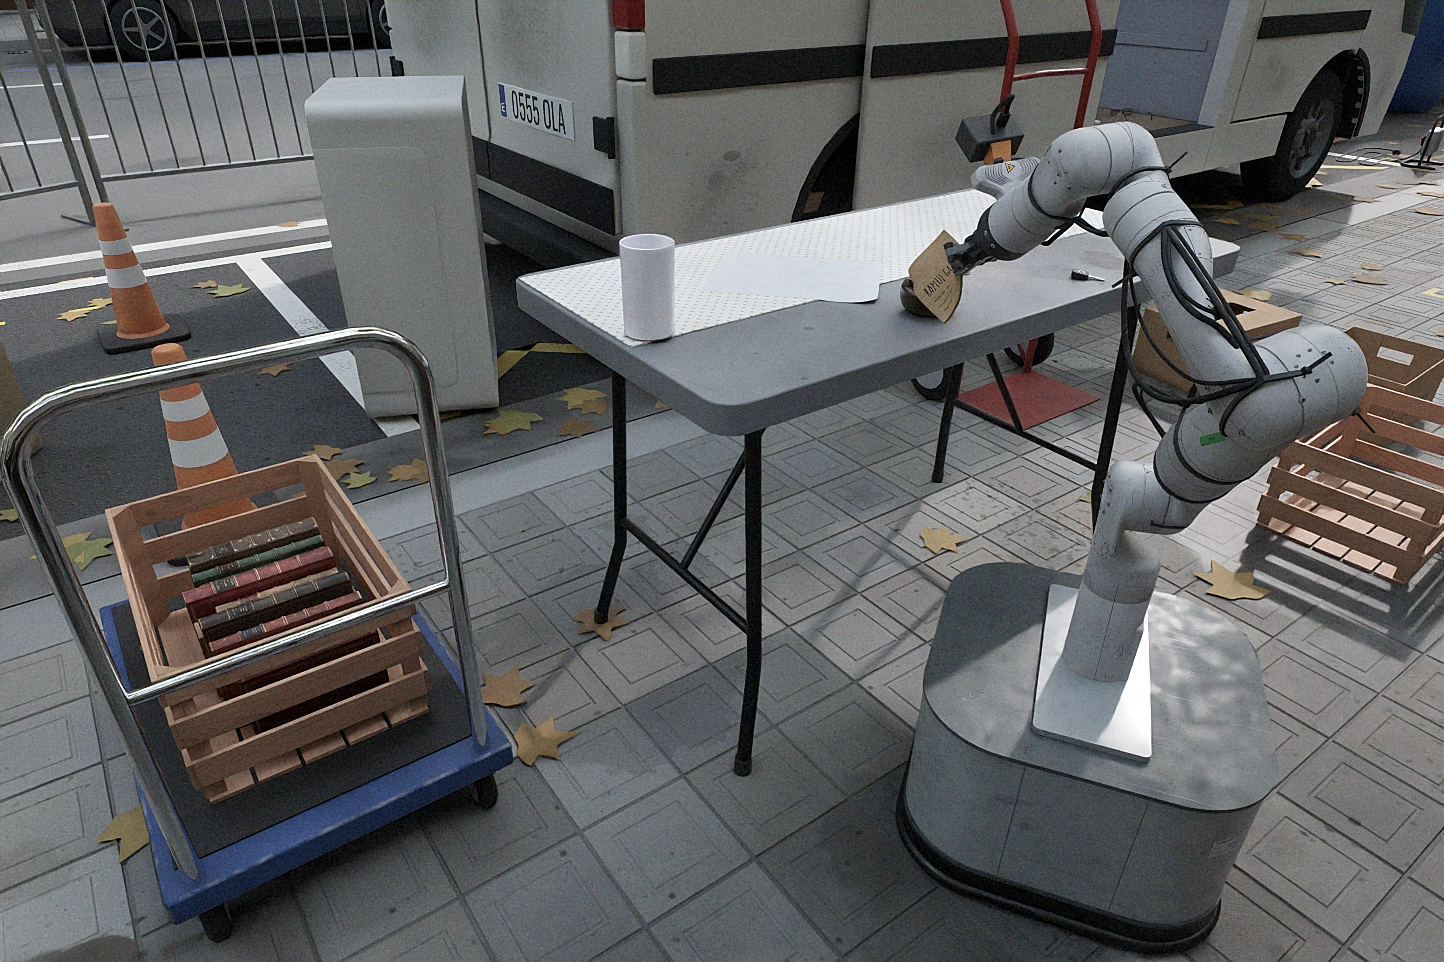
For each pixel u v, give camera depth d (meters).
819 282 1.503
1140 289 1.546
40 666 1.781
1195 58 4.257
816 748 1.616
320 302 3.560
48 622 1.895
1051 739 1.237
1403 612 1.959
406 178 2.335
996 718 1.270
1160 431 1.171
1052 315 1.425
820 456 2.531
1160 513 1.170
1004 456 2.538
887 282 1.512
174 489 2.352
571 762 1.584
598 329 1.323
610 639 1.863
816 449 2.569
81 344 3.177
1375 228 4.615
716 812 1.498
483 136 3.294
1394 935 1.320
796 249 1.664
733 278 1.517
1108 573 1.239
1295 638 1.883
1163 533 1.195
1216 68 4.141
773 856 1.425
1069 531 2.218
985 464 2.499
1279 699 1.730
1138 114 4.514
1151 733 1.248
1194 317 0.829
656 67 2.461
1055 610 1.461
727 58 2.575
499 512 2.271
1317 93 4.724
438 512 1.160
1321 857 1.431
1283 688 1.755
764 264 1.584
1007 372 3.034
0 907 1.340
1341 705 1.718
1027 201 1.043
